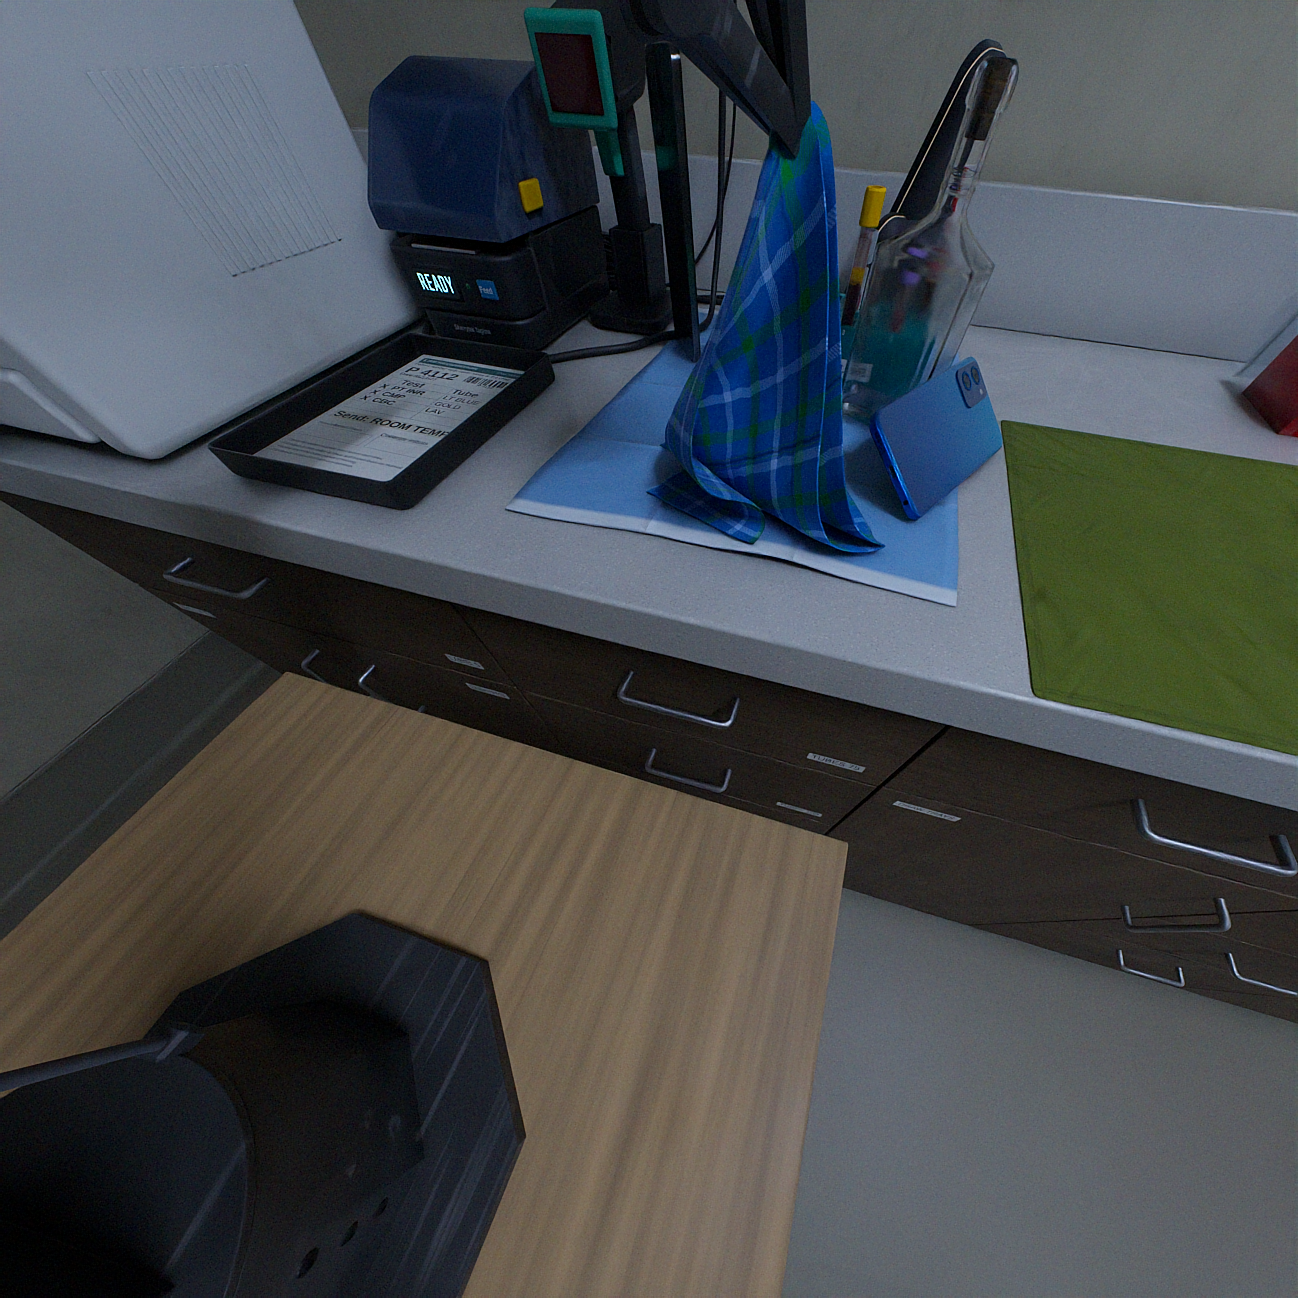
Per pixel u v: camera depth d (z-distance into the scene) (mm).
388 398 341
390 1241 156
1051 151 376
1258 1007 743
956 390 289
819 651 220
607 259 486
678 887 232
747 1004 205
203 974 206
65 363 243
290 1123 130
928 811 409
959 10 334
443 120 313
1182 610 240
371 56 442
